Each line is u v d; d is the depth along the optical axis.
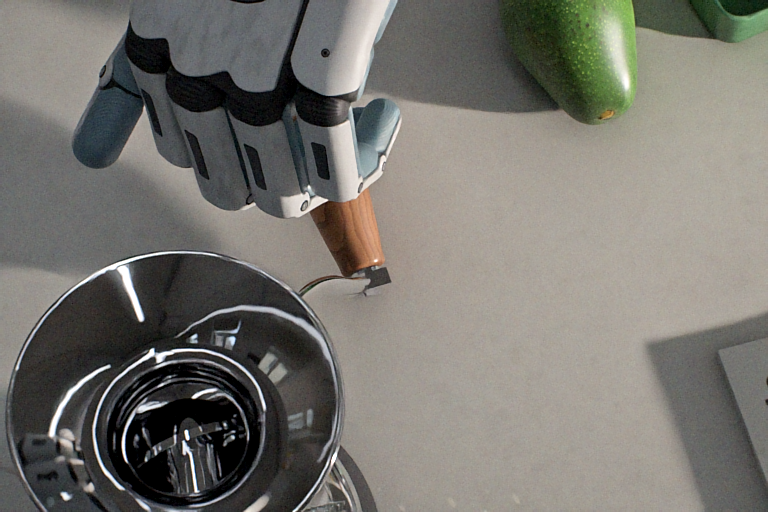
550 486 0.716
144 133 0.779
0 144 0.775
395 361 0.737
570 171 0.774
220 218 0.762
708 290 0.752
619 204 0.768
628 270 0.755
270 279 0.558
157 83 0.528
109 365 0.561
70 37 0.798
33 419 0.542
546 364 0.737
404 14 0.805
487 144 0.779
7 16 0.802
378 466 0.718
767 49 0.800
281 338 0.556
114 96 0.554
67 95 0.786
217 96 0.514
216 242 0.758
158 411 0.607
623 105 0.761
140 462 0.593
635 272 0.755
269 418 0.556
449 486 0.715
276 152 0.516
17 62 0.792
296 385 0.552
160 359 0.569
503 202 0.767
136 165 0.772
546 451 0.722
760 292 0.752
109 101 0.555
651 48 0.800
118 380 0.564
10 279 0.749
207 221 0.762
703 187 0.772
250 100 0.500
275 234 0.760
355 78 0.493
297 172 0.531
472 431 0.725
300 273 0.752
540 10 0.746
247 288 0.560
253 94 0.500
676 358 0.739
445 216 0.764
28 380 0.545
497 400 0.730
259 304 0.559
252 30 0.499
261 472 0.545
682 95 0.790
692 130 0.783
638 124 0.784
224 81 0.506
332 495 0.691
